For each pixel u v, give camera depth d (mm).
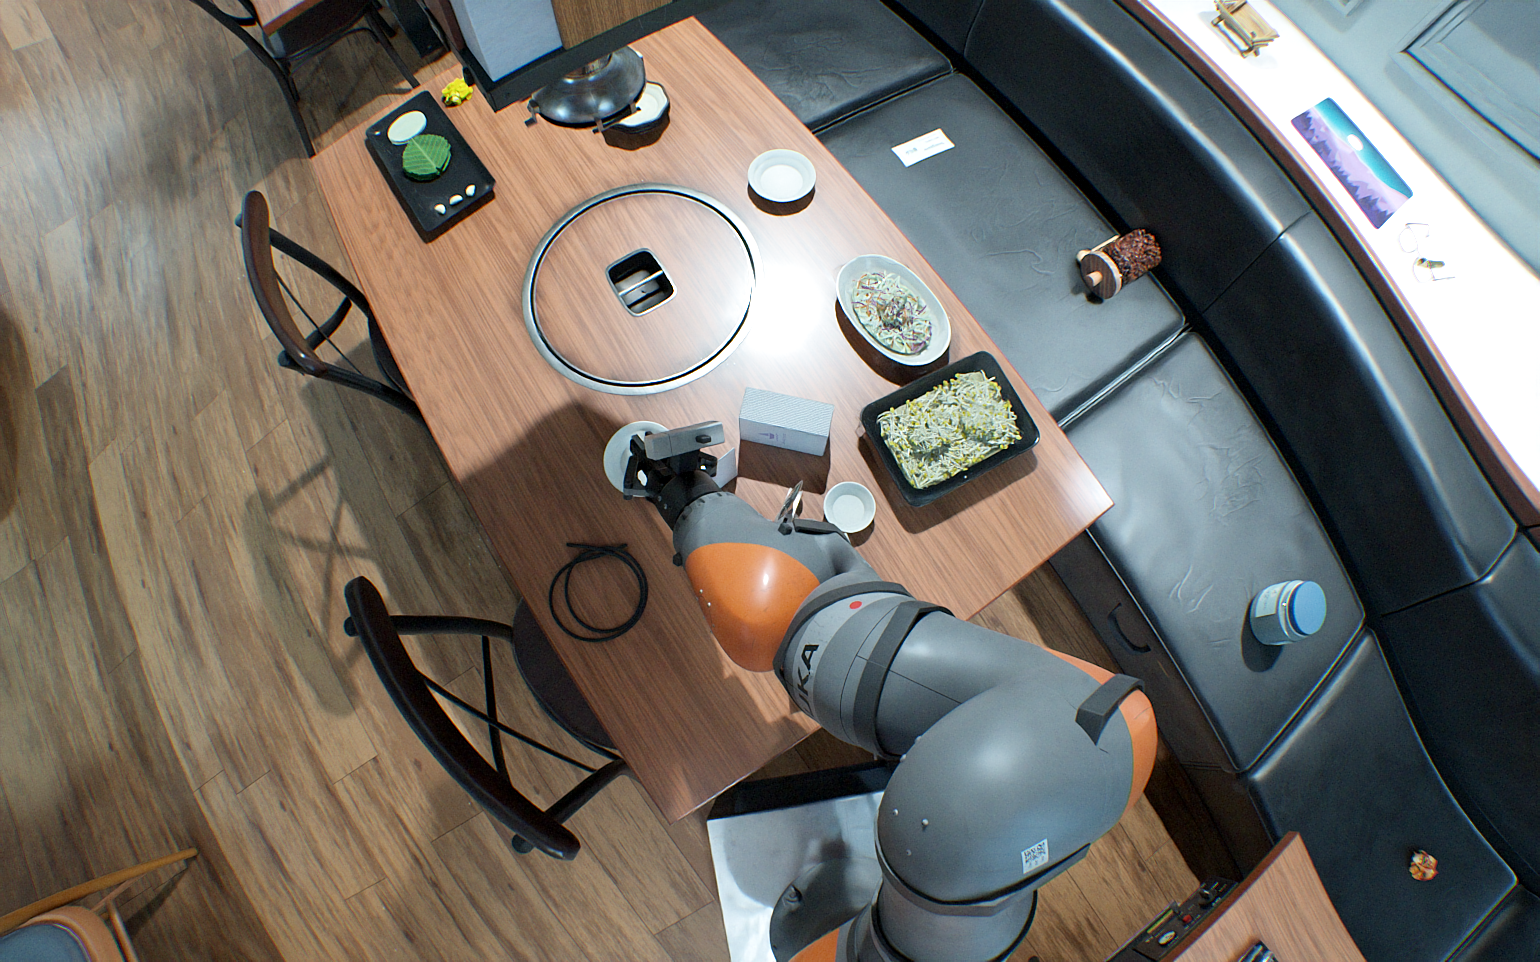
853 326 1252
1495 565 1080
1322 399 1324
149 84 2380
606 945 1673
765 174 1315
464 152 1325
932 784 458
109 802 1676
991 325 1560
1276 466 1502
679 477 927
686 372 1231
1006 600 1891
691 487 914
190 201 2199
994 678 569
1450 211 1233
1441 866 1256
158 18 2486
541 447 1198
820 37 1751
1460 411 1123
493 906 1687
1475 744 1201
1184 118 1297
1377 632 1503
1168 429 1510
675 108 1361
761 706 1109
